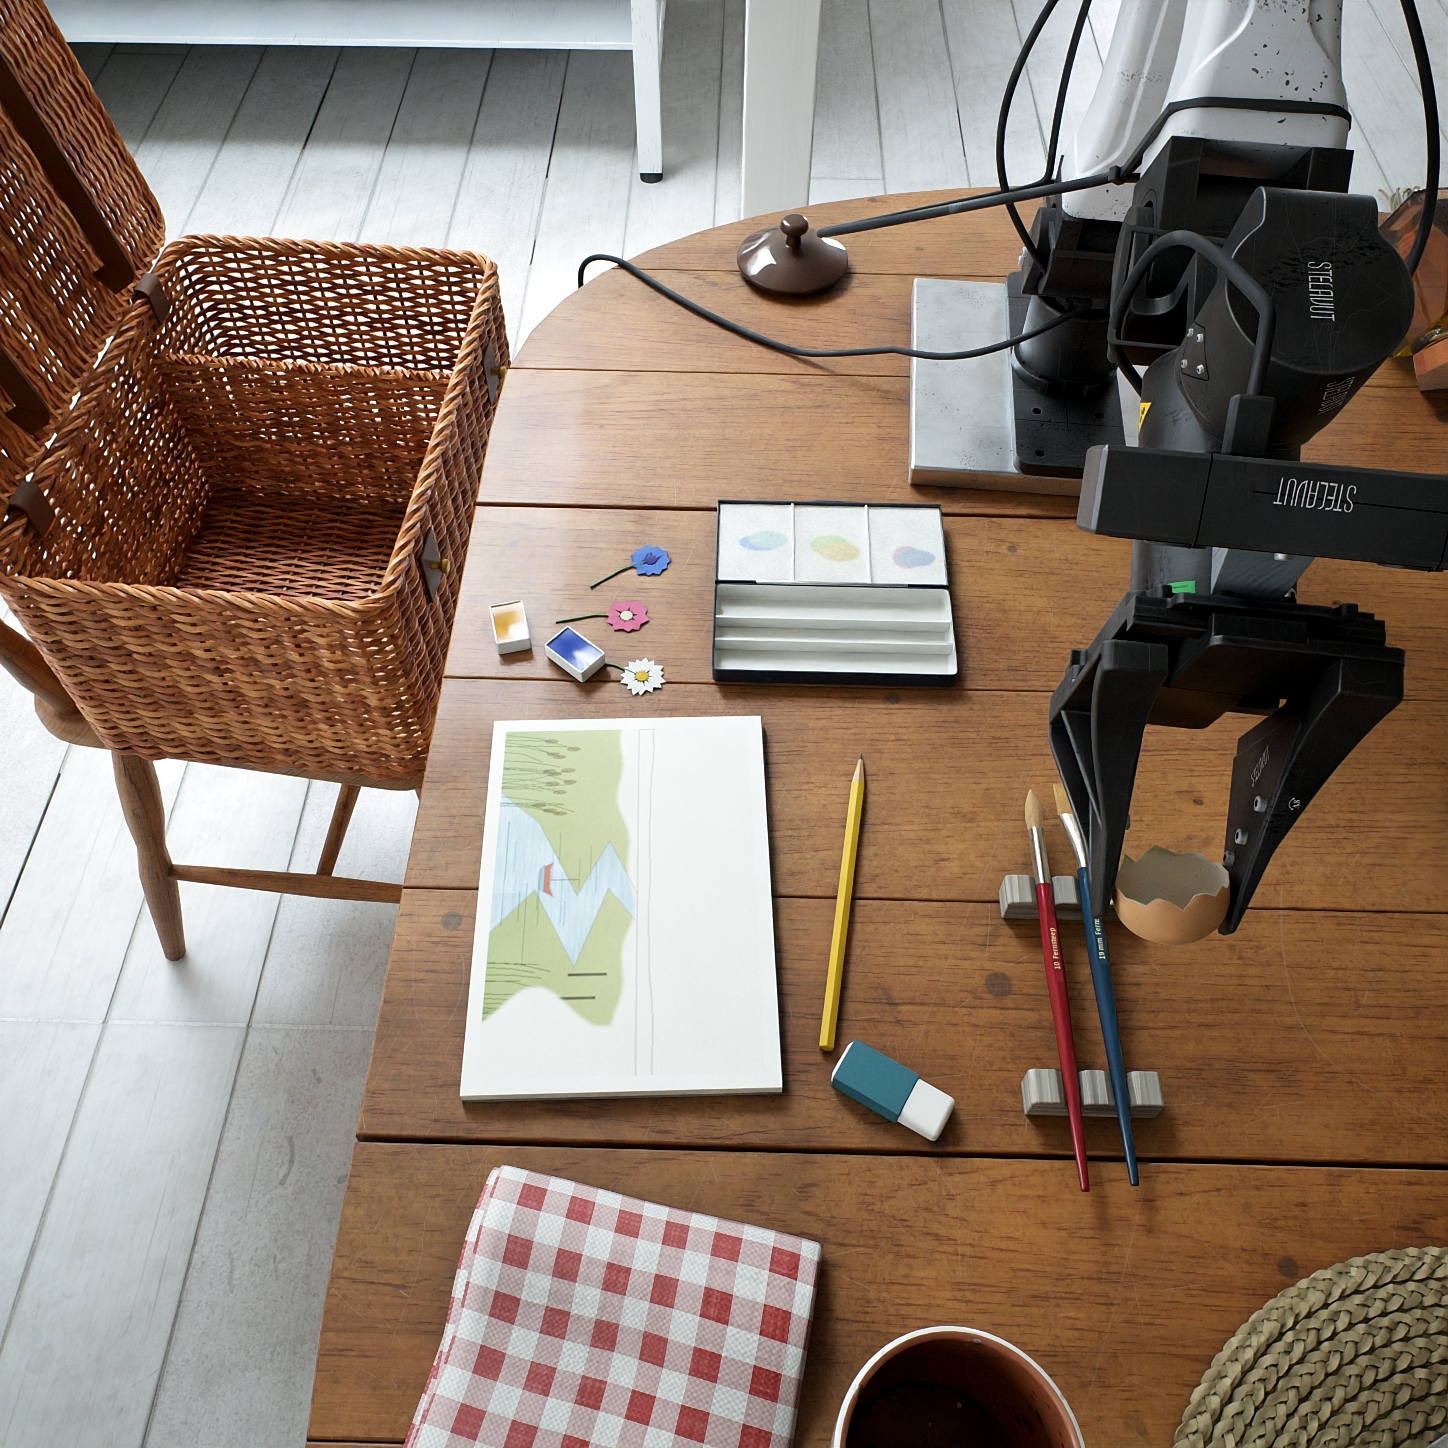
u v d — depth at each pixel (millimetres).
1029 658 737
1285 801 440
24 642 1014
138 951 1431
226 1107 1329
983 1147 573
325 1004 1396
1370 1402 511
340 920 1455
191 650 926
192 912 1459
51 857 1500
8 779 1563
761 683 726
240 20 2196
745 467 829
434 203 2284
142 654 943
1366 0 2755
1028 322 820
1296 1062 597
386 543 1190
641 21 2090
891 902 645
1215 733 707
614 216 2265
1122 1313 534
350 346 1200
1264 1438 504
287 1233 1256
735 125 2443
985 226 990
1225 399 413
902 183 2333
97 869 1491
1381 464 835
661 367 887
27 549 942
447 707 714
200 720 1004
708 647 740
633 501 809
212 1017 1386
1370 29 2681
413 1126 577
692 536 792
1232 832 480
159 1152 1301
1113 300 477
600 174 2342
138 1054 1361
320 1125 1318
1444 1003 615
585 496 812
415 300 1151
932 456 811
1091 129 690
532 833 656
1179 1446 501
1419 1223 555
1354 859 661
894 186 2327
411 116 2453
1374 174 2362
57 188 953
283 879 1288
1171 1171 567
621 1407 506
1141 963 626
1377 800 682
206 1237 1253
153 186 2309
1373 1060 598
